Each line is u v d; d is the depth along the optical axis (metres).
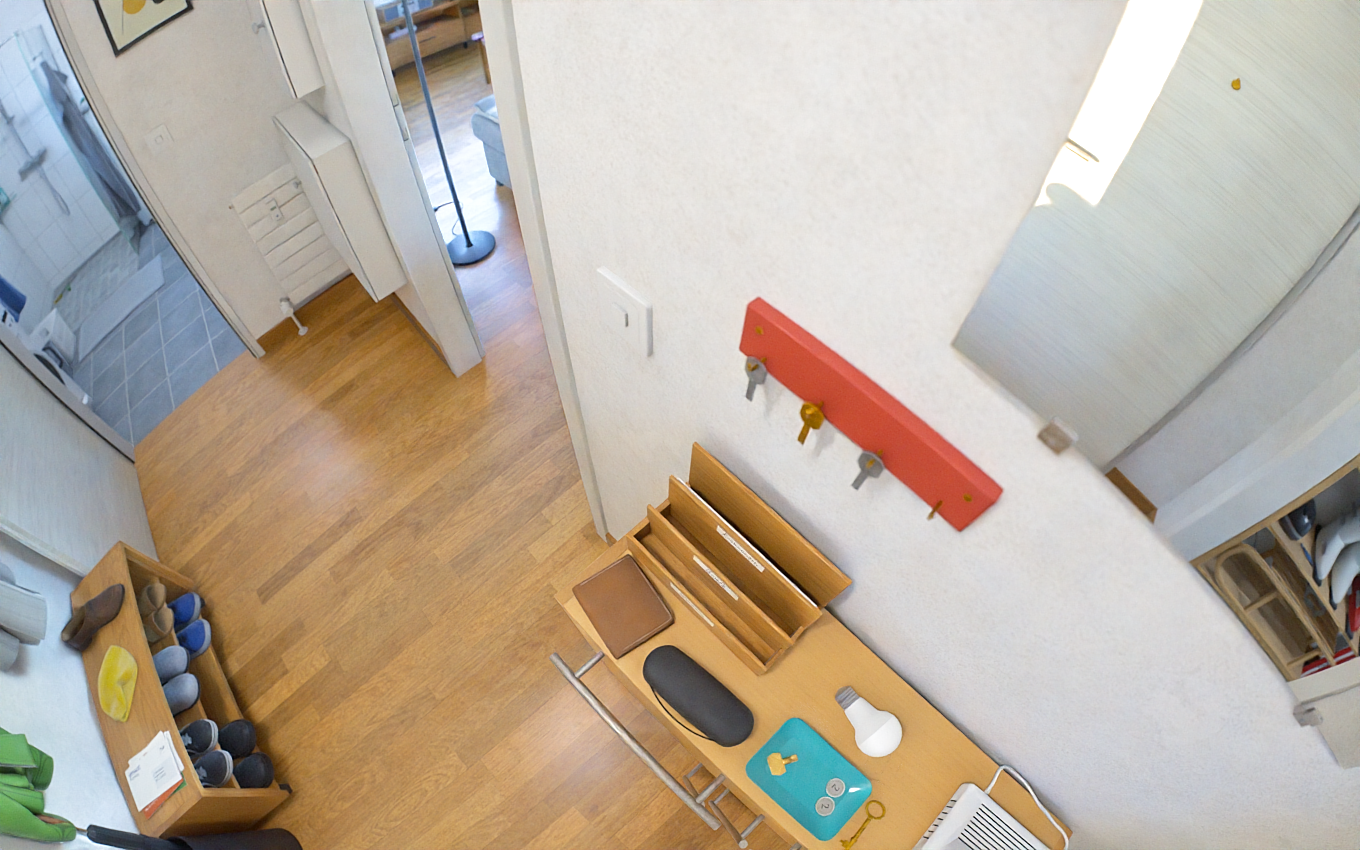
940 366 0.337
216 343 2.002
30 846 0.316
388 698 1.345
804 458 0.539
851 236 0.326
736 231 0.404
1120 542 0.289
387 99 1.032
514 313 2.088
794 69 0.269
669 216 0.452
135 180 1.067
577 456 1.209
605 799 1.256
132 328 2.074
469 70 3.490
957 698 0.594
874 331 0.364
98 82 0.742
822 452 0.508
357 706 1.321
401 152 1.168
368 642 1.422
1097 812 0.474
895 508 0.472
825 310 0.389
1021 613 0.412
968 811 0.524
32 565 0.807
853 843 0.533
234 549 1.523
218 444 1.730
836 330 0.393
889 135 0.257
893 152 0.263
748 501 0.623
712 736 0.580
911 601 0.546
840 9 0.221
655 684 0.607
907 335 0.343
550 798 1.248
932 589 0.502
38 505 0.854
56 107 1.334
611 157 0.454
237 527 1.565
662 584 0.705
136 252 2.412
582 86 0.412
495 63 0.456
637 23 0.320
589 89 0.408
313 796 1.163
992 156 0.220
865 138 0.269
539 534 1.631
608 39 0.350
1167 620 0.280
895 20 0.205
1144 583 0.285
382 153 1.129
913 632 0.582
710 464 0.638
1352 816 0.135
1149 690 0.322
